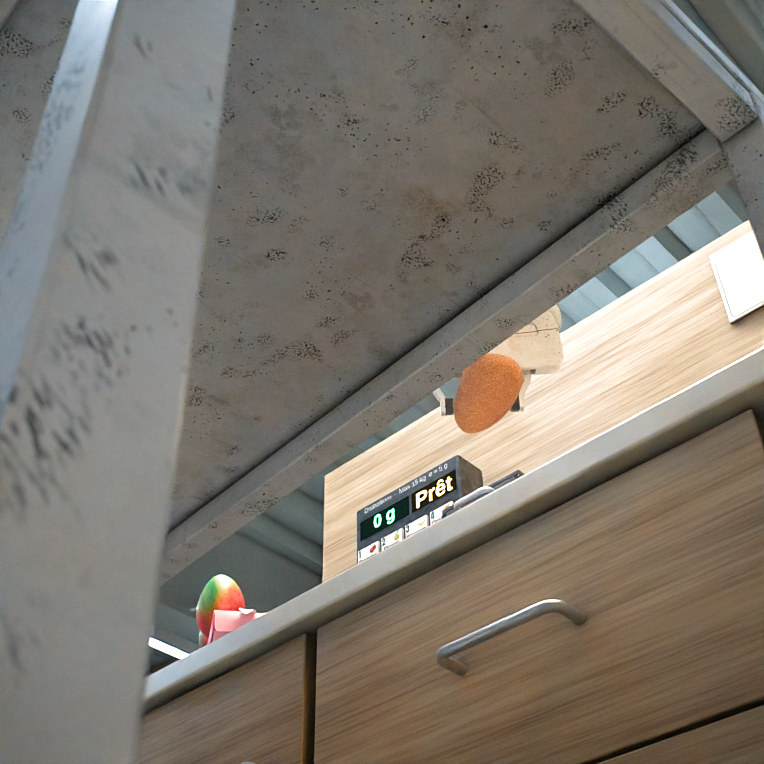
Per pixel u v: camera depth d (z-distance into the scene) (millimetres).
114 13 242
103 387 181
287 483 954
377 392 879
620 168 744
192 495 1013
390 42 670
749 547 784
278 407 922
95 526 165
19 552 154
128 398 183
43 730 142
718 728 734
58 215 196
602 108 708
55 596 154
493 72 687
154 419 185
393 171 742
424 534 1013
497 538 966
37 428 167
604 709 803
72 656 151
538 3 652
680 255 4801
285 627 1095
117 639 157
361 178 746
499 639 907
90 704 149
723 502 818
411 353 867
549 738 825
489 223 777
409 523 1692
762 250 629
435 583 993
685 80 660
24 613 149
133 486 174
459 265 807
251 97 697
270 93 695
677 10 665
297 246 790
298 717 1036
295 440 946
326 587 1077
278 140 722
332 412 919
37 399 170
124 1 245
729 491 819
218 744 1101
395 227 779
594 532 891
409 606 1003
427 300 833
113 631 158
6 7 618
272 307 835
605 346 1713
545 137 724
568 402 1711
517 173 745
